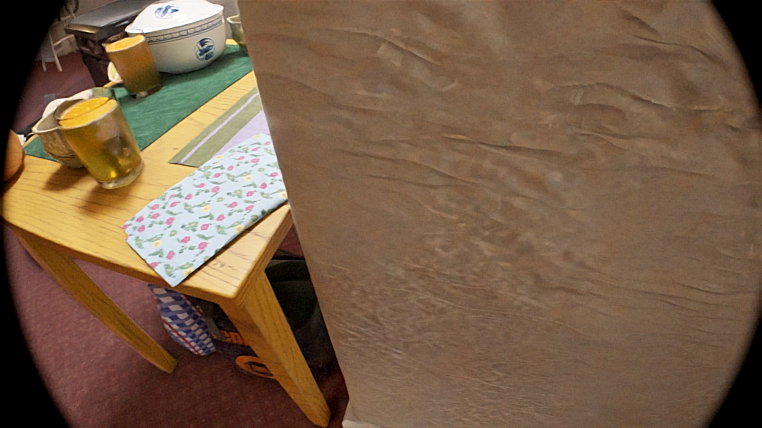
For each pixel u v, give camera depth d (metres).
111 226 0.363
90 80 2.706
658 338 0.281
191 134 0.505
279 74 0.192
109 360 0.950
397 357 0.439
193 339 0.883
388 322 0.372
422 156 0.207
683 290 0.233
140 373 0.929
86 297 0.645
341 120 0.203
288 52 0.181
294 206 0.277
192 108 0.564
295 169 0.242
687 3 0.116
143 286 1.157
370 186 0.235
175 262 0.321
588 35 0.139
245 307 0.384
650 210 0.194
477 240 0.248
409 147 0.205
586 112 0.164
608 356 0.321
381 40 0.165
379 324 0.380
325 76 0.186
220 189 0.401
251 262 0.327
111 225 0.364
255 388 0.917
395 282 0.314
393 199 0.238
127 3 1.337
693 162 0.165
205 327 0.900
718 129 0.148
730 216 0.180
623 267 0.232
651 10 0.124
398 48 0.166
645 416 0.416
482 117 0.180
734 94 0.134
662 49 0.133
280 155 0.242
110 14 1.186
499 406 0.490
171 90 0.626
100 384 0.892
